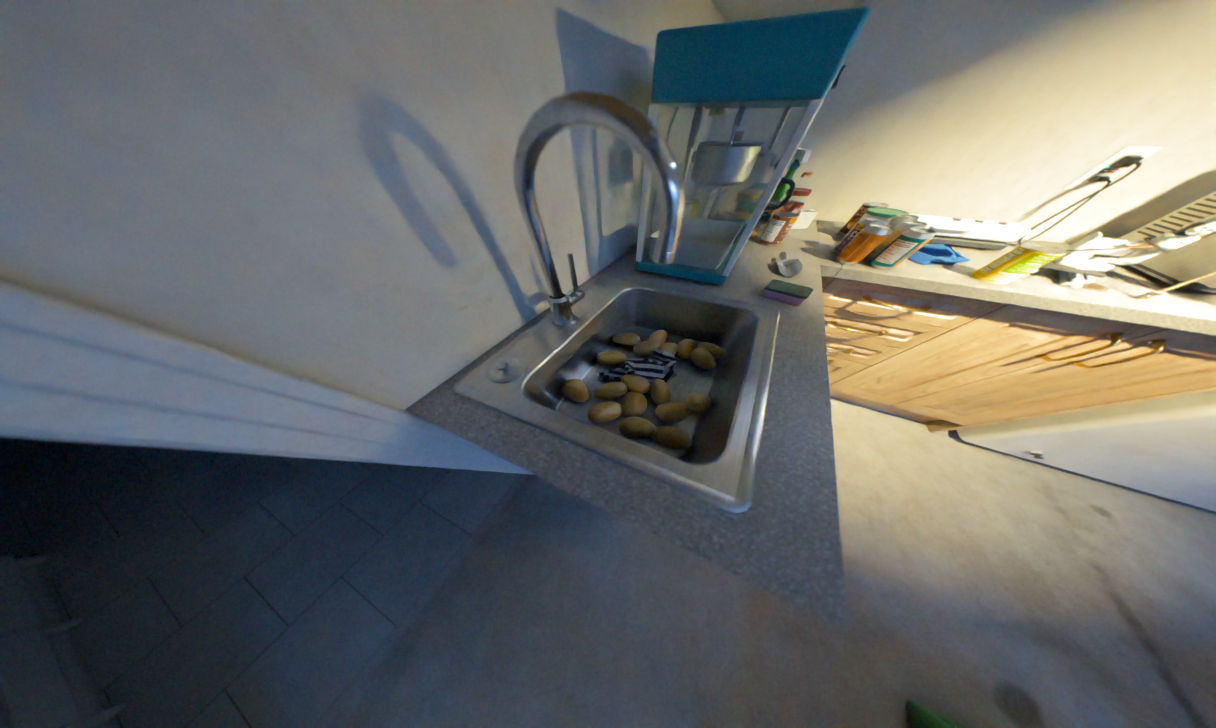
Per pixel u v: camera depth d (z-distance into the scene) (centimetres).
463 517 92.1
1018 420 96.1
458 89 23.6
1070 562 82.3
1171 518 91.3
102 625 72.5
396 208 23.7
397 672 66.1
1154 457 80.8
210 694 63.6
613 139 46.5
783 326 48.5
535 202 28.4
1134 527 89.3
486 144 27.9
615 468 28.6
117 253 14.0
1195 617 73.1
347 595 77.0
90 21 11.2
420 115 22.1
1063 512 92.8
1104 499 96.0
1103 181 66.6
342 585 78.6
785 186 88.0
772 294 54.8
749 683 64.7
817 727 60.0
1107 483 100.2
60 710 57.0
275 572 80.9
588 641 70.0
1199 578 79.3
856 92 72.3
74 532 89.0
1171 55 53.0
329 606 75.2
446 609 74.7
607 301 55.0
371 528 89.7
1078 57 56.7
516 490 98.8
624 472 28.3
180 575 80.5
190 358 16.6
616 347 66.0
